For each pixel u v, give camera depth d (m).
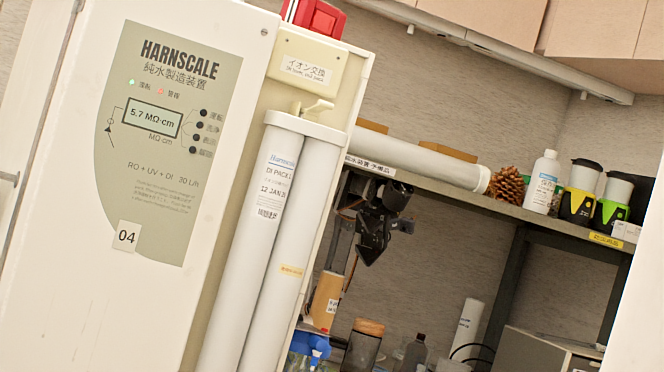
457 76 3.802
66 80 1.926
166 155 2.002
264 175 2.102
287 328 2.157
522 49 3.375
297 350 2.310
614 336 1.045
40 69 2.184
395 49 3.704
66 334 1.971
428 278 3.849
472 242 3.897
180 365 2.166
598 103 3.826
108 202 1.972
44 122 2.005
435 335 3.885
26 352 1.947
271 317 2.132
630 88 3.595
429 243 3.834
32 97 2.181
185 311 2.049
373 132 2.978
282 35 2.119
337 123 2.231
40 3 2.407
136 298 2.011
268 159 2.102
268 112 2.123
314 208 2.137
